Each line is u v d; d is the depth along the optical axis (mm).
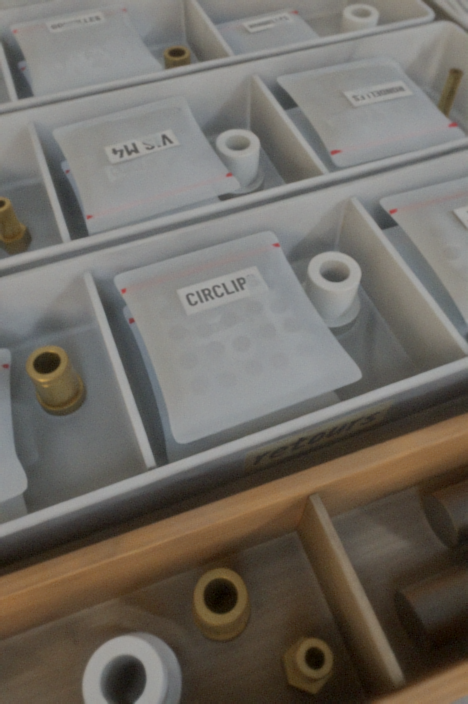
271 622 293
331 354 320
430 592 275
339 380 316
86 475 340
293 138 440
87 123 450
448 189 404
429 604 270
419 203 389
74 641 289
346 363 321
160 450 349
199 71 481
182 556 280
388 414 341
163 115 430
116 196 390
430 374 309
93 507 286
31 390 373
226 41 565
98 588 274
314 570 302
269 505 263
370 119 432
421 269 392
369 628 238
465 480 312
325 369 317
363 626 245
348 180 412
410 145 433
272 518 282
